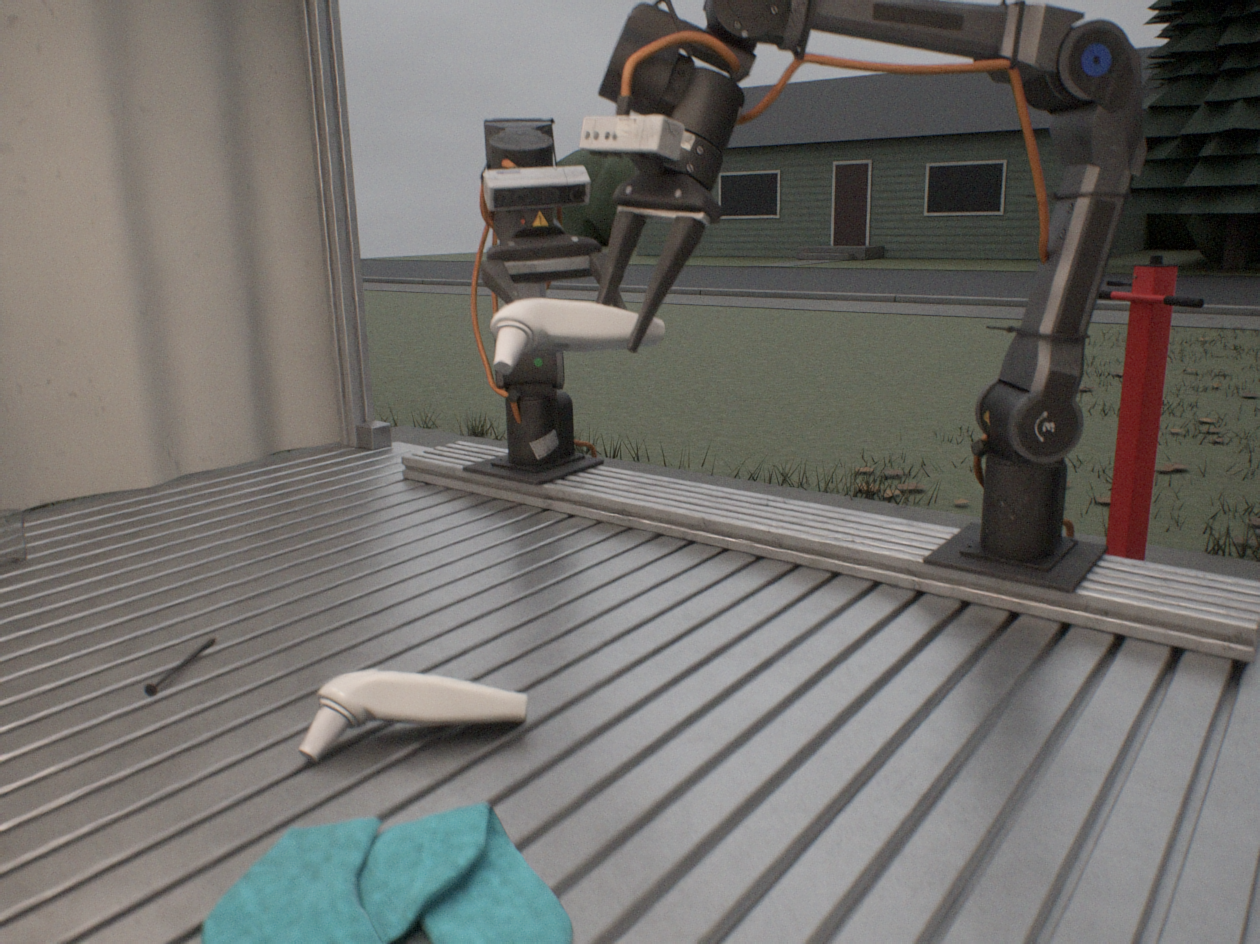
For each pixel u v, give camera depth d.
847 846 0.532
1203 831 0.539
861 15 0.746
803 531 0.971
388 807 0.576
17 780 0.608
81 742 0.653
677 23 0.740
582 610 0.859
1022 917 0.476
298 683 0.732
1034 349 0.817
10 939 0.471
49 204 1.169
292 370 1.468
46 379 1.198
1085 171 0.787
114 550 1.038
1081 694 0.707
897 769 0.605
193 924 0.482
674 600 0.878
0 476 1.158
